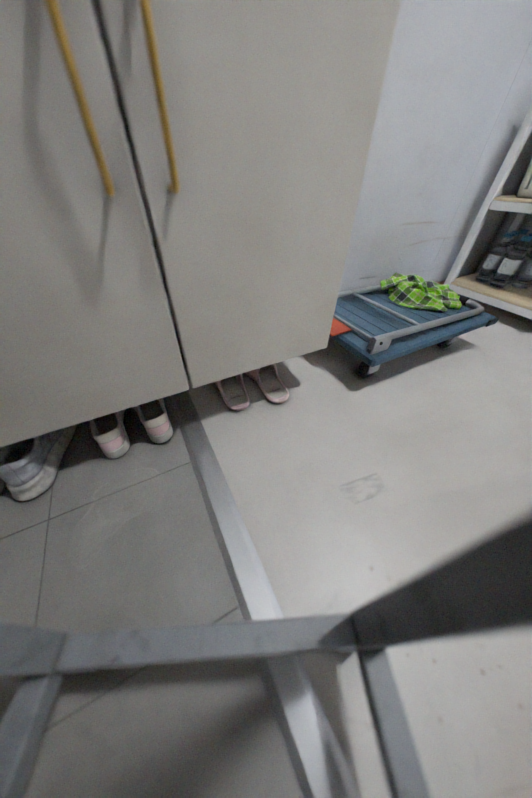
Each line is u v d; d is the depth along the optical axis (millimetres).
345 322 826
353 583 432
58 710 332
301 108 359
